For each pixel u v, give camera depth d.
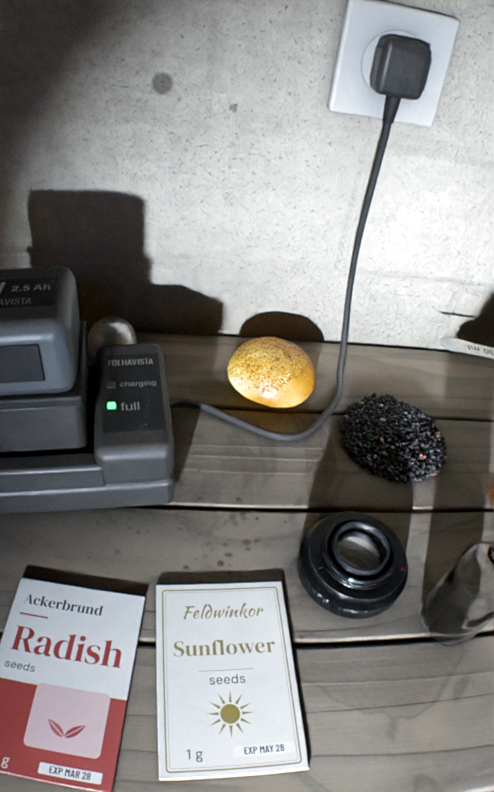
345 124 0.379
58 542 0.338
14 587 0.311
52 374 0.291
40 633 0.290
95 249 0.448
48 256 0.450
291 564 0.345
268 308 0.499
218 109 0.369
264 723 0.268
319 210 0.430
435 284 0.483
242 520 0.366
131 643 0.294
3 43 0.323
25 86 0.347
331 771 0.253
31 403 0.299
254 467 0.401
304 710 0.277
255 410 0.448
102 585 0.320
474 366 0.522
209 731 0.262
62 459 0.325
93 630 0.296
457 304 0.500
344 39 0.325
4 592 0.307
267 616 0.315
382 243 0.453
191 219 0.433
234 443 0.416
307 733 0.268
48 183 0.403
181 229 0.439
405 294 0.491
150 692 0.276
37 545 0.334
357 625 0.317
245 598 0.322
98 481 0.333
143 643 0.300
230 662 0.292
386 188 0.417
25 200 0.411
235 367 0.445
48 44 0.328
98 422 0.336
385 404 0.459
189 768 0.247
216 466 0.398
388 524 0.375
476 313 0.508
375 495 0.393
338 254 0.460
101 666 0.282
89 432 0.355
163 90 0.358
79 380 0.313
